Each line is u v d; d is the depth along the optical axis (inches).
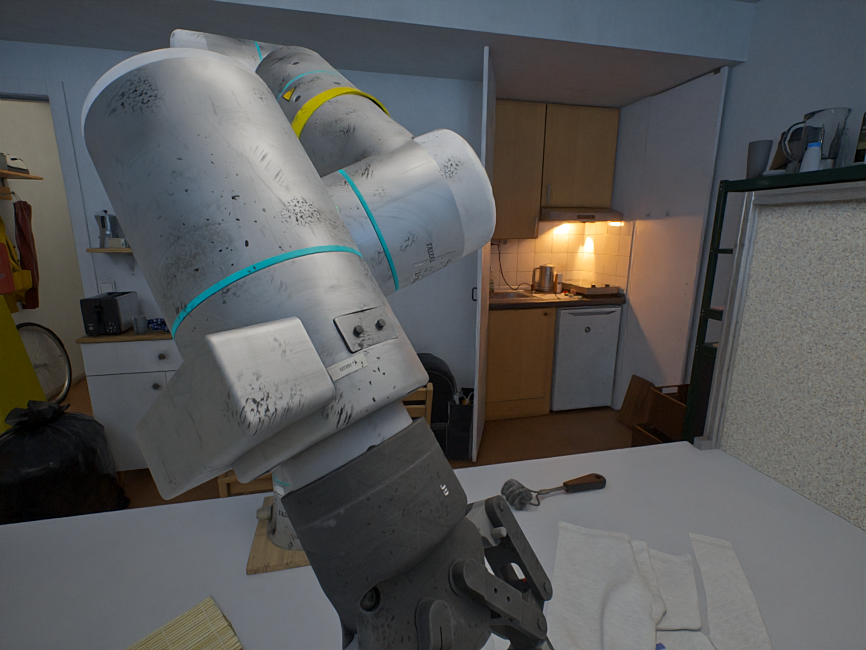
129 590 26.74
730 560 29.20
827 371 34.28
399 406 7.66
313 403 5.68
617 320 121.86
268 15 68.29
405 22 70.46
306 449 6.76
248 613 25.16
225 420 5.18
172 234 6.67
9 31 74.06
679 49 82.41
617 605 24.38
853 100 69.22
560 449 104.65
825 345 34.34
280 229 6.84
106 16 68.76
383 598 6.47
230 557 29.46
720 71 89.01
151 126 6.89
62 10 66.92
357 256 7.90
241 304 6.39
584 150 118.74
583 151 118.74
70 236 149.76
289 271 6.64
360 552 6.24
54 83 80.12
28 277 115.46
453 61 86.63
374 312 7.29
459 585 7.34
